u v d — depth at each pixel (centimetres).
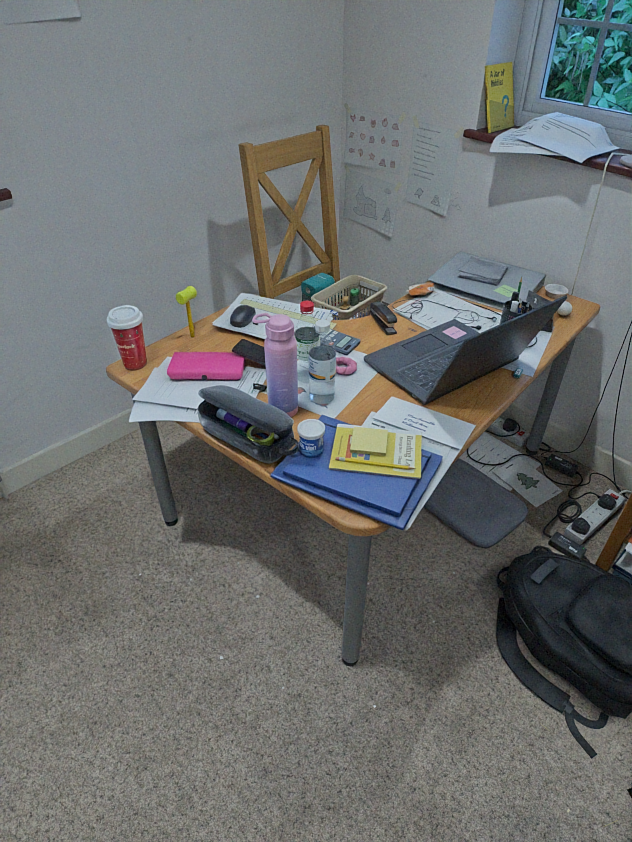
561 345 163.5
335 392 145.5
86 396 210.8
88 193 176.1
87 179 173.9
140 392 144.3
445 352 157.3
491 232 204.8
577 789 132.0
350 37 210.7
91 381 209.2
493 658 157.9
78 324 195.0
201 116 189.6
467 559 183.9
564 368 195.3
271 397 134.1
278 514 198.4
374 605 171.0
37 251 173.8
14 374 187.3
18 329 181.2
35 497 203.9
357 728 143.5
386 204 234.3
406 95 204.8
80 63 156.8
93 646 160.1
